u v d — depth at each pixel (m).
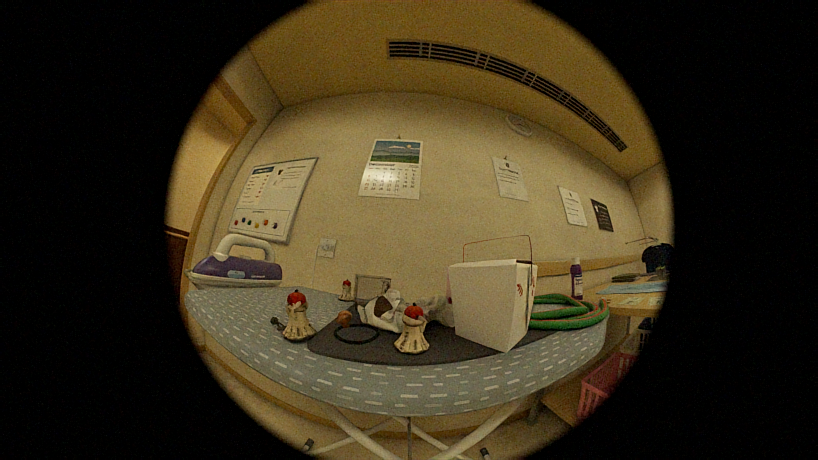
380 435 0.305
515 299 0.128
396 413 0.062
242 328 0.079
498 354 0.124
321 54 0.567
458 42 0.556
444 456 0.076
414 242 0.620
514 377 0.080
